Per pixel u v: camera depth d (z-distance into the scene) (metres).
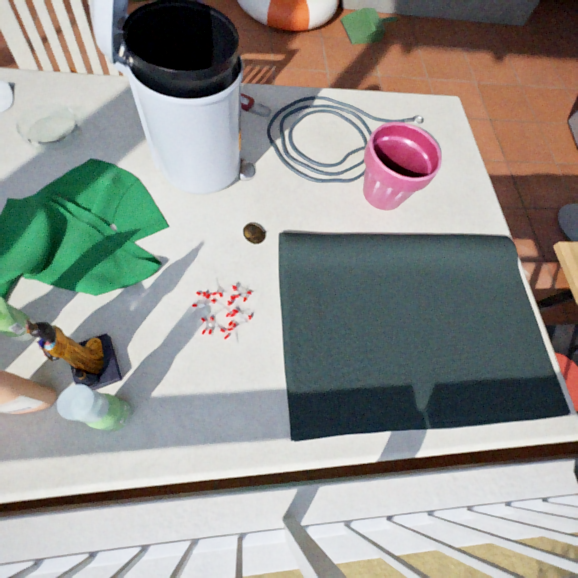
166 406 0.569
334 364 0.623
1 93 0.760
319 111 0.859
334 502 1.058
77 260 0.626
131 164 0.738
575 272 0.682
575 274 0.680
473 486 1.125
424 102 0.930
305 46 2.089
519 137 2.020
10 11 0.971
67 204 0.672
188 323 0.625
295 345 0.625
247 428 0.571
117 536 0.962
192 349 0.608
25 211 0.647
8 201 0.656
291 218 0.737
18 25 0.996
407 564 0.591
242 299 0.655
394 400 0.610
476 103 2.087
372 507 1.066
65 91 0.791
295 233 0.704
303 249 0.684
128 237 0.671
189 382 0.587
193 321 0.627
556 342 1.291
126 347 0.596
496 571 0.541
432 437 0.602
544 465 1.178
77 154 0.731
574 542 0.671
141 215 0.693
